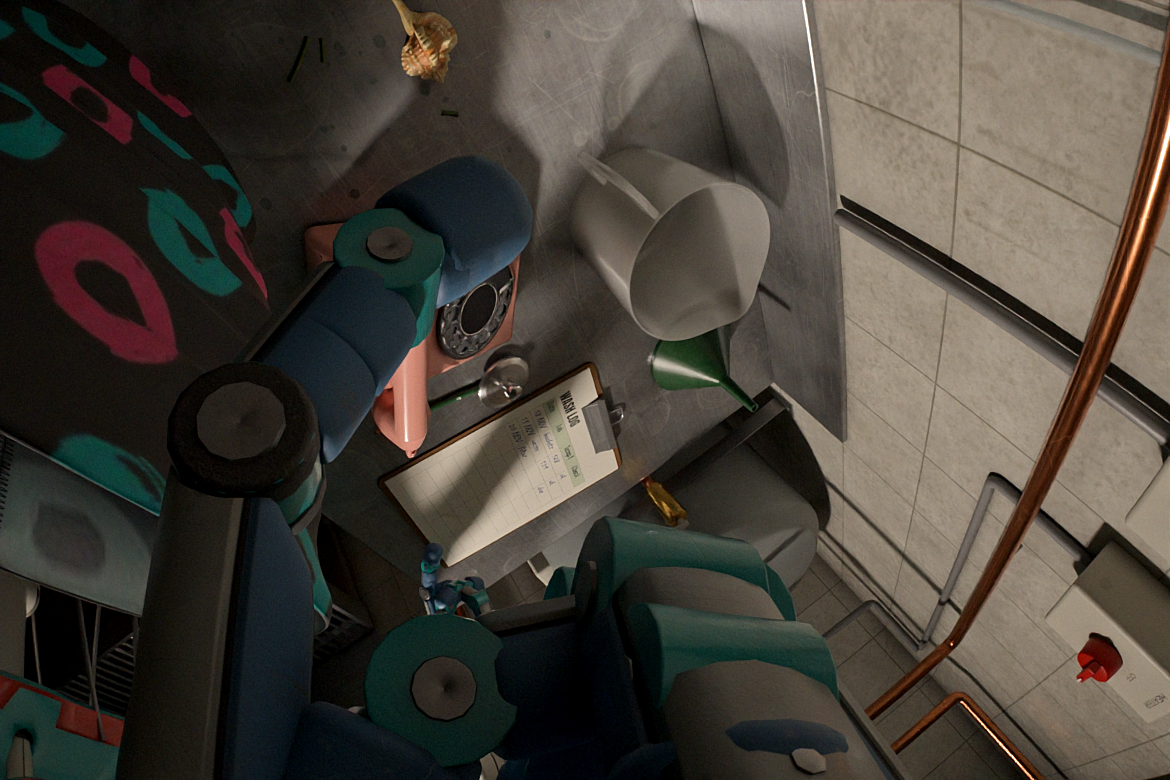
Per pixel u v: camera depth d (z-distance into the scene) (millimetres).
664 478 1095
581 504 986
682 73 639
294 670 52
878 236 566
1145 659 427
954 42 374
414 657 53
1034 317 459
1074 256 388
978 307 489
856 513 1086
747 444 1228
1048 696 760
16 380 126
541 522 964
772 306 884
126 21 383
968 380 590
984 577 673
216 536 52
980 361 557
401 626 54
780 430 1196
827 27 473
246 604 51
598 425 881
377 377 73
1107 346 350
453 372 724
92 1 363
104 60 325
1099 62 287
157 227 248
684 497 1061
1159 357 358
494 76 552
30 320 143
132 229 232
